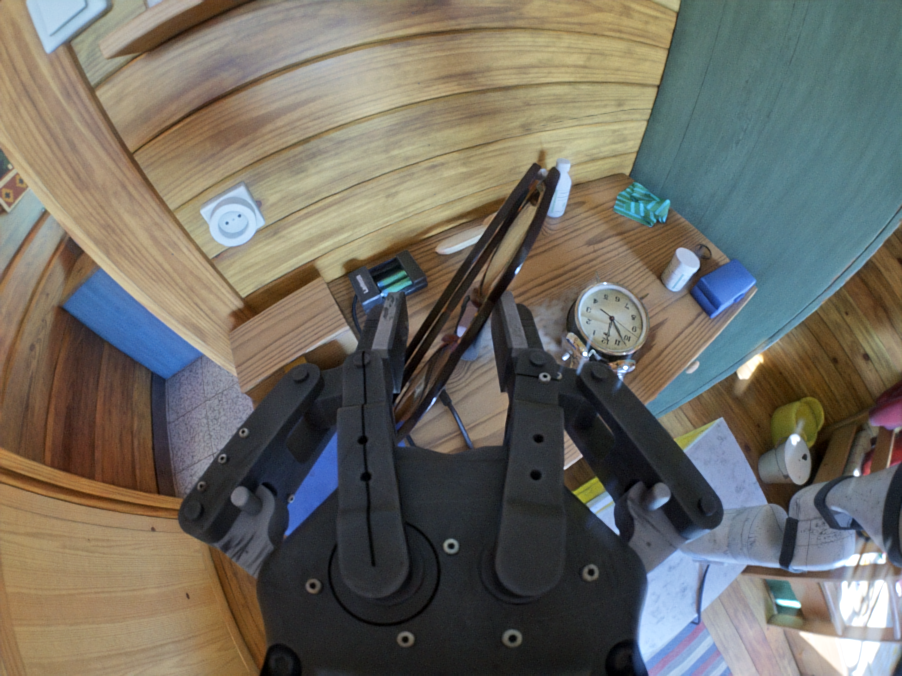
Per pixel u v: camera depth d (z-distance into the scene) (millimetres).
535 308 471
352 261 517
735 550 273
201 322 402
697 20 280
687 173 545
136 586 480
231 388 1320
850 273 276
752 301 534
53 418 514
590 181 650
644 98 491
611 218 578
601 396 80
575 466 1098
